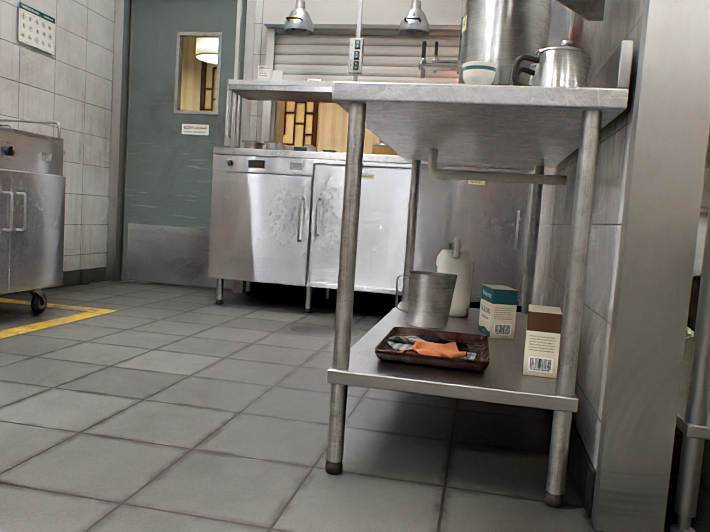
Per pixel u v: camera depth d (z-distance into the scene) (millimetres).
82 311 3237
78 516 1157
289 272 3596
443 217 3406
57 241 3084
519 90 1255
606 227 1387
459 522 1232
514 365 1559
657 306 1186
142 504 1219
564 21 2041
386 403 1990
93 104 4226
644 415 1204
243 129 4242
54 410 1718
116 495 1249
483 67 1296
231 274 3667
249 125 4232
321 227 3562
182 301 3793
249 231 3627
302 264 3577
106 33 4301
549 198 2683
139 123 4451
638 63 1200
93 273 4369
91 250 4338
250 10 4174
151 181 4464
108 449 1476
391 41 3959
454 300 2281
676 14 1144
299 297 4243
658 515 1212
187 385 2040
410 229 2560
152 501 1234
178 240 4453
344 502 1285
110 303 3544
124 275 4559
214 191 3652
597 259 1462
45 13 3710
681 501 1231
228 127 4263
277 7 3955
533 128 1532
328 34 4049
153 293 4044
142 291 4101
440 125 1584
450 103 1285
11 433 1534
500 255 3360
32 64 3640
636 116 1179
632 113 1224
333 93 1330
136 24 4403
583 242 1273
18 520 1128
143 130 4449
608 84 1316
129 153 4483
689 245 1167
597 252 1470
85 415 1695
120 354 2390
